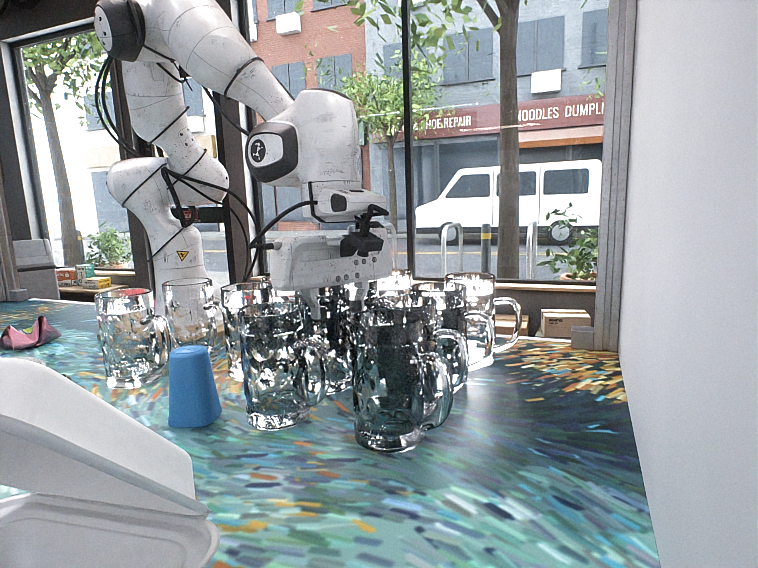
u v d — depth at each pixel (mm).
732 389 219
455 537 414
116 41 798
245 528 436
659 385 413
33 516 399
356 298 741
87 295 4792
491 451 551
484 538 412
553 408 655
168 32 746
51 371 253
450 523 432
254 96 808
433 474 510
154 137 980
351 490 487
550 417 629
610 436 575
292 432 614
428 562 387
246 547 411
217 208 4122
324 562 391
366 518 443
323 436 601
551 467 514
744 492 198
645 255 541
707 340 265
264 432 617
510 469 514
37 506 403
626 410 641
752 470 190
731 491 214
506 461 529
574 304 3092
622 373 759
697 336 288
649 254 509
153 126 968
